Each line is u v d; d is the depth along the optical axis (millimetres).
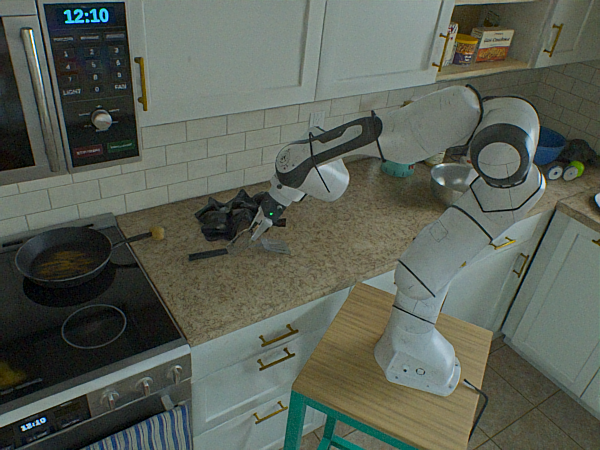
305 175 1051
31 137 1061
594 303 2136
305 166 1037
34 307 1355
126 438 1244
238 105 1397
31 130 1053
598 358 2175
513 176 861
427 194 2072
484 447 2181
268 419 1806
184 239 1667
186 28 1213
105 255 1544
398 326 1224
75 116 1086
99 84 1079
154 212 1778
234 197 1834
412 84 1735
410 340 1224
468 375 1307
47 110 998
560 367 2354
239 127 1823
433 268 1039
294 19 1360
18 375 1177
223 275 1539
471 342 1404
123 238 1645
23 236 1558
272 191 1223
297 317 1556
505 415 2326
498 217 965
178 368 1299
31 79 957
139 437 1264
